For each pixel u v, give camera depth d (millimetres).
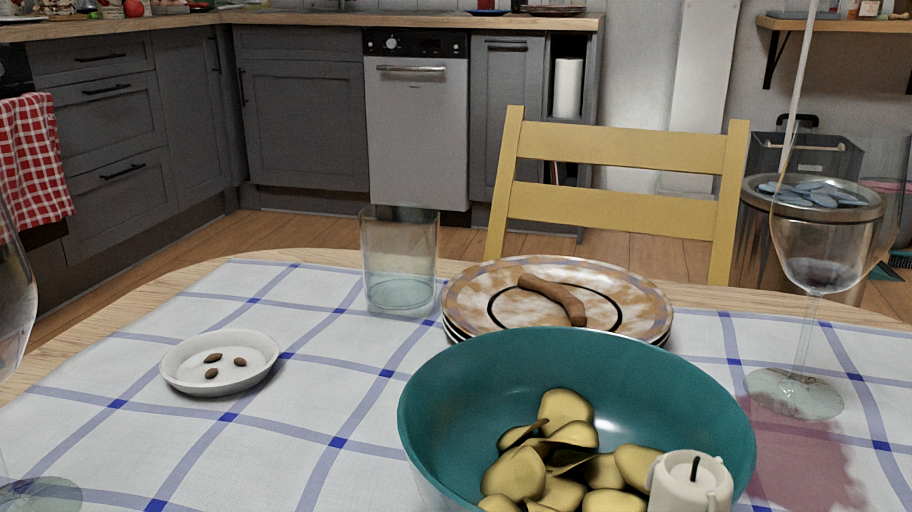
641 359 430
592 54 2549
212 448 447
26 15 2138
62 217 1984
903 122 2921
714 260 1132
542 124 1251
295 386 516
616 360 440
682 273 2565
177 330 598
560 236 2935
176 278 706
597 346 444
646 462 396
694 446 394
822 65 2912
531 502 382
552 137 1243
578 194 1216
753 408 493
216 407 490
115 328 603
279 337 588
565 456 420
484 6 2892
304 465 431
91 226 2292
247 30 2859
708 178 3029
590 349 446
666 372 418
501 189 1257
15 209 1873
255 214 3191
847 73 2901
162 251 2747
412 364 547
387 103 2809
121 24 2274
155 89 2527
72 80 2145
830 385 522
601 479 402
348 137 2943
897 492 412
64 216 1991
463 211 2913
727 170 1142
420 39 2672
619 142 1205
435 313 633
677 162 1171
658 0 2968
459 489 387
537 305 593
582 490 388
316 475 423
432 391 406
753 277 1493
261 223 3072
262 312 633
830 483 419
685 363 408
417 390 389
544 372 452
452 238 2905
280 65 2883
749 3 2889
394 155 2889
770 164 2737
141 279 2487
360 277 709
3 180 1817
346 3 3223
